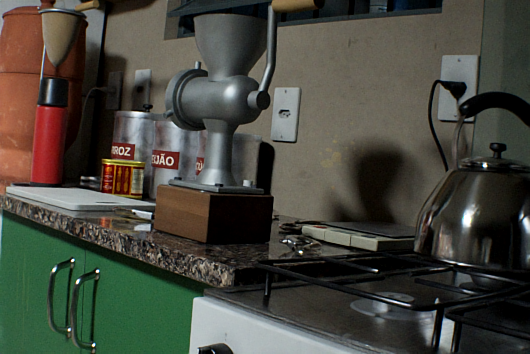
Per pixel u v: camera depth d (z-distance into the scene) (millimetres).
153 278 942
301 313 643
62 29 1476
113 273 1027
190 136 1486
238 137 1388
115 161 1484
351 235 1000
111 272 1031
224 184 959
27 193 1270
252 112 937
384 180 1253
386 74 1257
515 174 777
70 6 1967
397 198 1229
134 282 980
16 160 1661
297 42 1438
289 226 1182
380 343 555
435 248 791
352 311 669
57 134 1501
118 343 1012
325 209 1361
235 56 938
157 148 1512
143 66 1898
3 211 1395
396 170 1233
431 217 808
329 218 1352
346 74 1332
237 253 856
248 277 768
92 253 1080
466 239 760
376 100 1273
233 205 932
